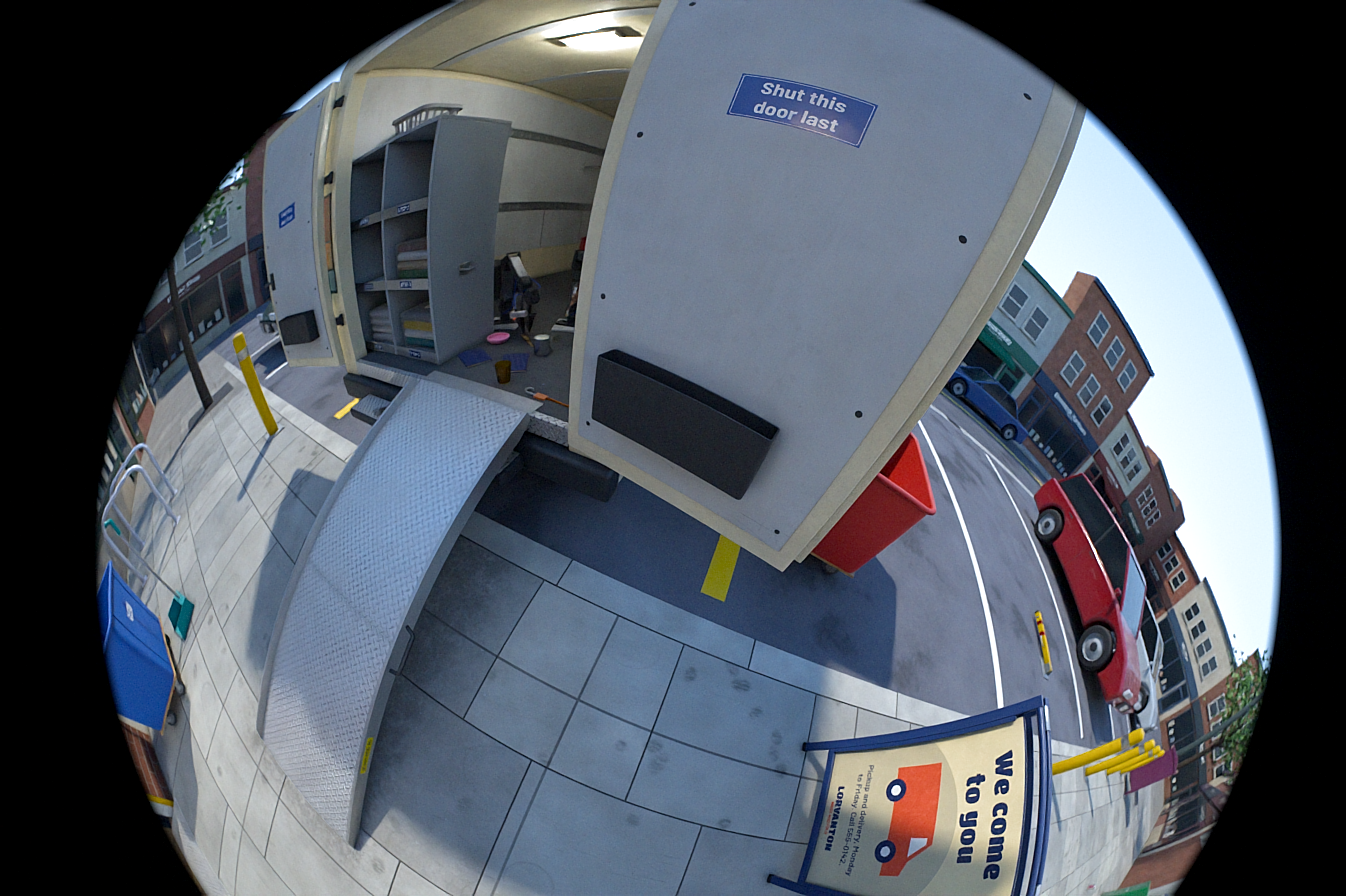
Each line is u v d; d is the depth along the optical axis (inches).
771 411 25.88
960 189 7.41
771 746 47.87
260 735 18.06
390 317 38.70
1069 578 115.15
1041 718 18.70
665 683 50.10
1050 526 139.92
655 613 56.48
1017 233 7.17
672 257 19.96
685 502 37.91
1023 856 11.92
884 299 15.81
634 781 40.37
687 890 31.91
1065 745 59.95
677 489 36.93
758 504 33.01
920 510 47.58
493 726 39.02
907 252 12.72
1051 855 32.73
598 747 41.94
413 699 36.55
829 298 17.65
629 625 54.05
